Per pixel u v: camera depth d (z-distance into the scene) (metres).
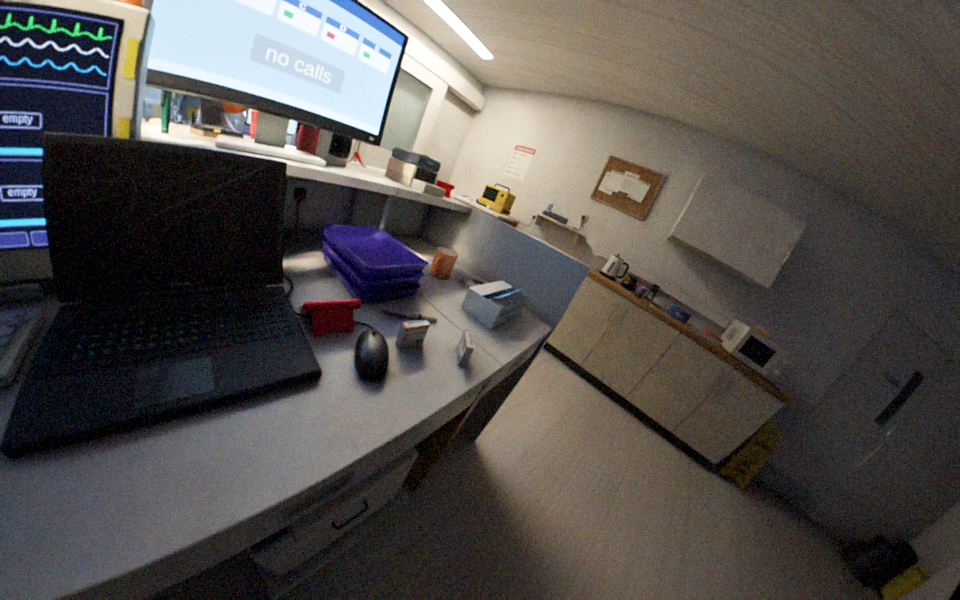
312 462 0.228
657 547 0.826
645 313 1.699
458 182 3.412
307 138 0.664
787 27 0.469
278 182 0.388
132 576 0.069
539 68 2.008
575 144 2.357
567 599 0.596
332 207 0.821
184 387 0.204
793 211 1.242
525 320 0.803
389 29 0.520
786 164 1.216
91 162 0.162
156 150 0.226
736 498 1.193
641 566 0.735
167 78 0.262
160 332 0.236
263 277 0.414
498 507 0.891
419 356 0.463
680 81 1.255
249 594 0.363
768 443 1.253
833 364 1.081
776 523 0.990
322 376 0.335
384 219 0.765
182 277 0.302
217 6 0.253
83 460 0.097
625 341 1.811
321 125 0.543
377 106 0.623
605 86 1.816
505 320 0.736
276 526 0.218
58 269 0.154
